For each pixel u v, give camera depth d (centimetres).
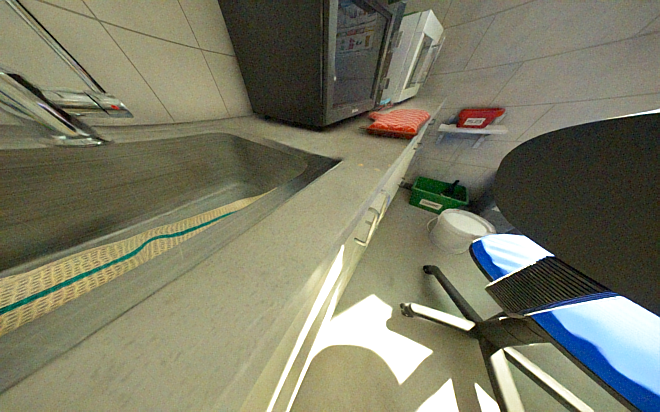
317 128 43.5
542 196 37.9
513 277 44.1
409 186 173.3
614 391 39.6
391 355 72.7
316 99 36.7
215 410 7.3
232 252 12.6
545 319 44.7
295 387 49.8
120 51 36.3
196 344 8.7
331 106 37.9
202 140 38.2
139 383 8.0
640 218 30.3
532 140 39.0
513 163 41.8
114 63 36.2
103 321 9.7
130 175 32.2
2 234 27.6
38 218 28.5
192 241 13.3
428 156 148.0
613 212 31.8
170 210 38.4
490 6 101.2
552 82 102.6
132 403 7.7
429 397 66.2
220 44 46.3
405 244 117.3
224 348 8.5
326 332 77.3
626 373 39.0
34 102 25.0
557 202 36.2
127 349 8.8
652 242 29.9
